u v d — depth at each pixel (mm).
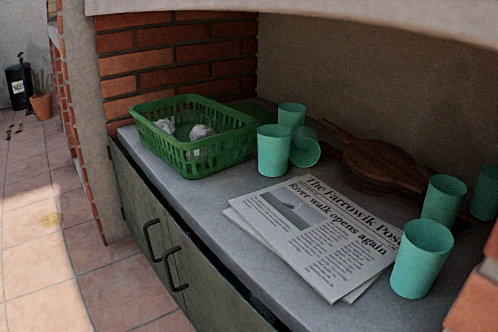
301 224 559
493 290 152
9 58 2444
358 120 933
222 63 1122
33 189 1360
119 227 1099
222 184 688
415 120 786
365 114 908
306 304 417
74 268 957
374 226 556
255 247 520
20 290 812
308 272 457
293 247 505
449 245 399
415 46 725
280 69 1134
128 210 970
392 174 652
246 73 1224
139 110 847
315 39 970
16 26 2370
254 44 1177
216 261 963
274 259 496
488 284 154
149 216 732
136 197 796
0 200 1239
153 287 938
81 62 815
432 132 756
